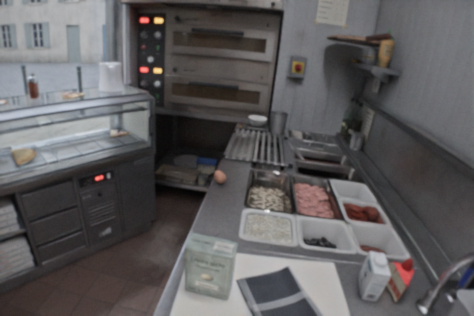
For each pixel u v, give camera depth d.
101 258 1.770
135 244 1.941
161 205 2.443
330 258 0.710
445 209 0.726
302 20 1.587
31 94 1.297
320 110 1.803
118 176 1.667
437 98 0.891
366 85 1.653
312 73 1.713
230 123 3.069
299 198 1.061
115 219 1.757
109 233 1.757
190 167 2.625
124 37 1.802
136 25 1.856
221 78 1.903
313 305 0.519
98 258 1.765
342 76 1.690
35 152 1.436
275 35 1.733
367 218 0.913
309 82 1.739
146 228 2.090
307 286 0.579
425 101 0.971
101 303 1.445
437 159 0.799
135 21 1.829
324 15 1.552
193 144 3.238
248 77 1.874
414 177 0.928
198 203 2.532
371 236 0.864
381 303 0.571
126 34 1.765
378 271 0.549
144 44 1.868
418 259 0.710
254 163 1.292
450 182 0.720
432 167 0.822
